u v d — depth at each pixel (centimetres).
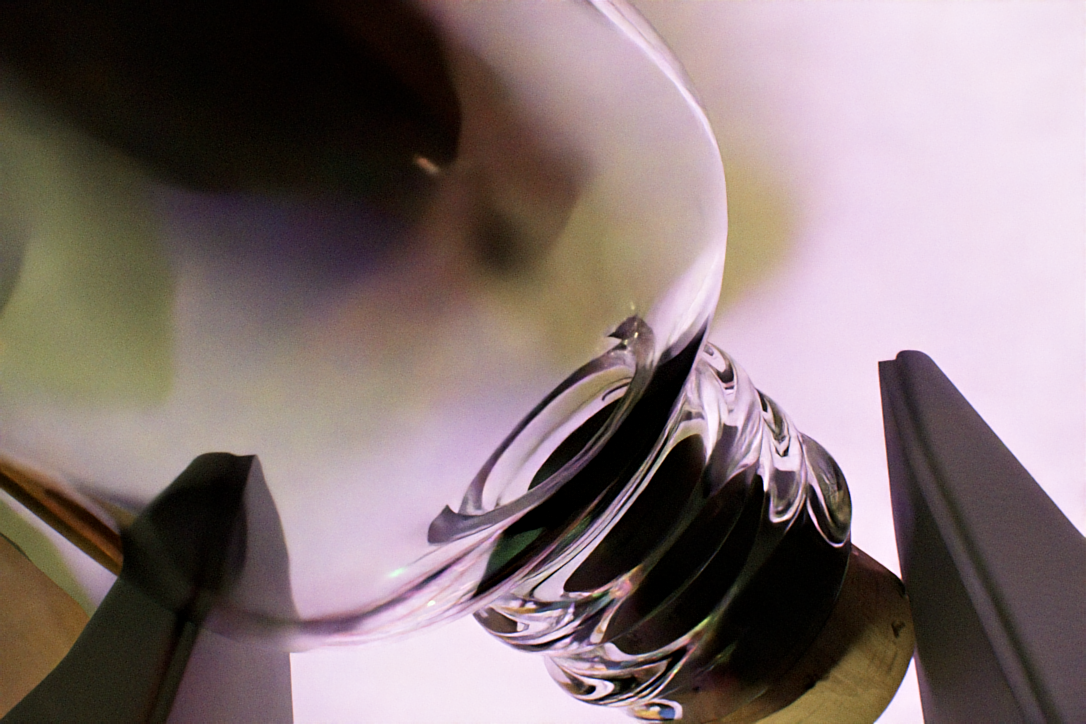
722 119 17.3
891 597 16.9
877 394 18.7
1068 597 14.0
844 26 17.0
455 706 20.2
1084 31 17.1
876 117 17.4
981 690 14.4
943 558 15.0
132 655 14.8
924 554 15.7
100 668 14.7
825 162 17.6
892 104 17.3
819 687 16.5
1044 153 17.6
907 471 15.9
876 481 19.2
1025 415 18.9
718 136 17.4
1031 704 13.2
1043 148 17.6
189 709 14.7
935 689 16.1
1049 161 17.7
